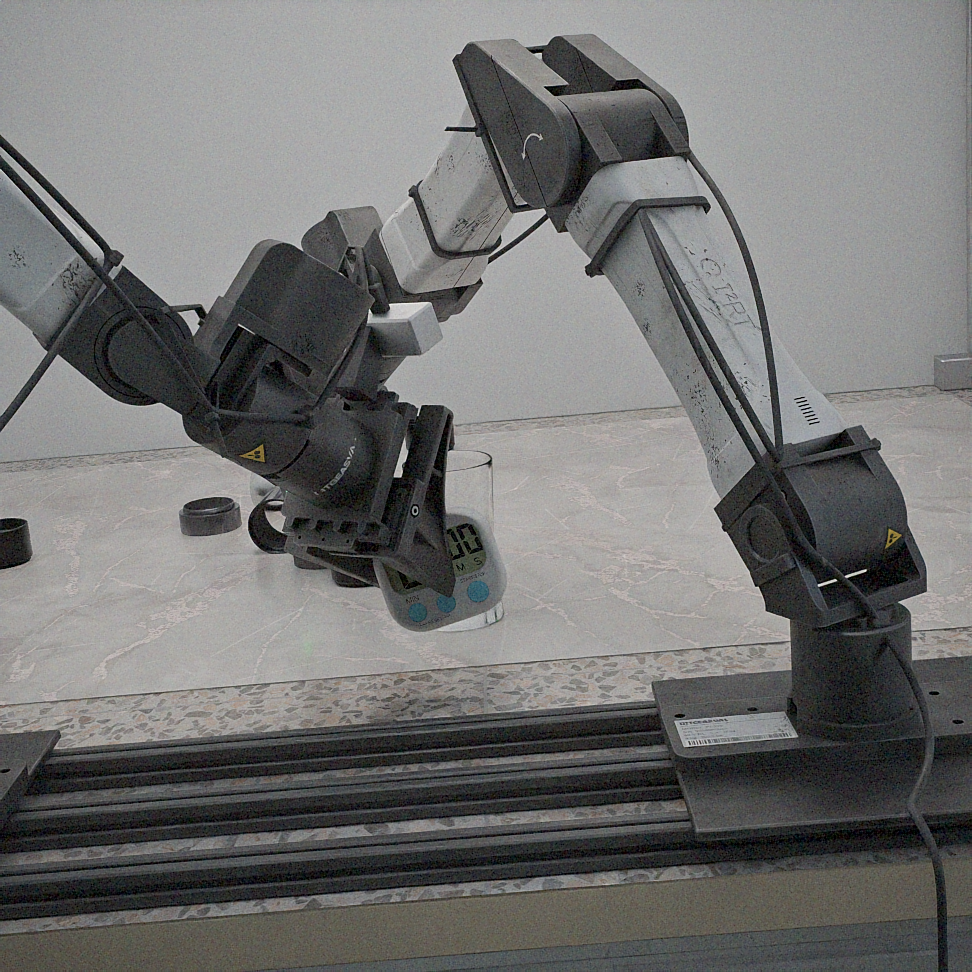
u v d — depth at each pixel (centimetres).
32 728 101.0
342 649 110.4
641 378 182.3
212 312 87.3
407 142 175.5
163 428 183.3
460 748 90.3
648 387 182.5
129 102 174.2
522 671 103.5
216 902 76.6
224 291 179.4
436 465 94.5
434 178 103.3
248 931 75.5
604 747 90.3
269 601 122.7
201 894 76.3
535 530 136.2
